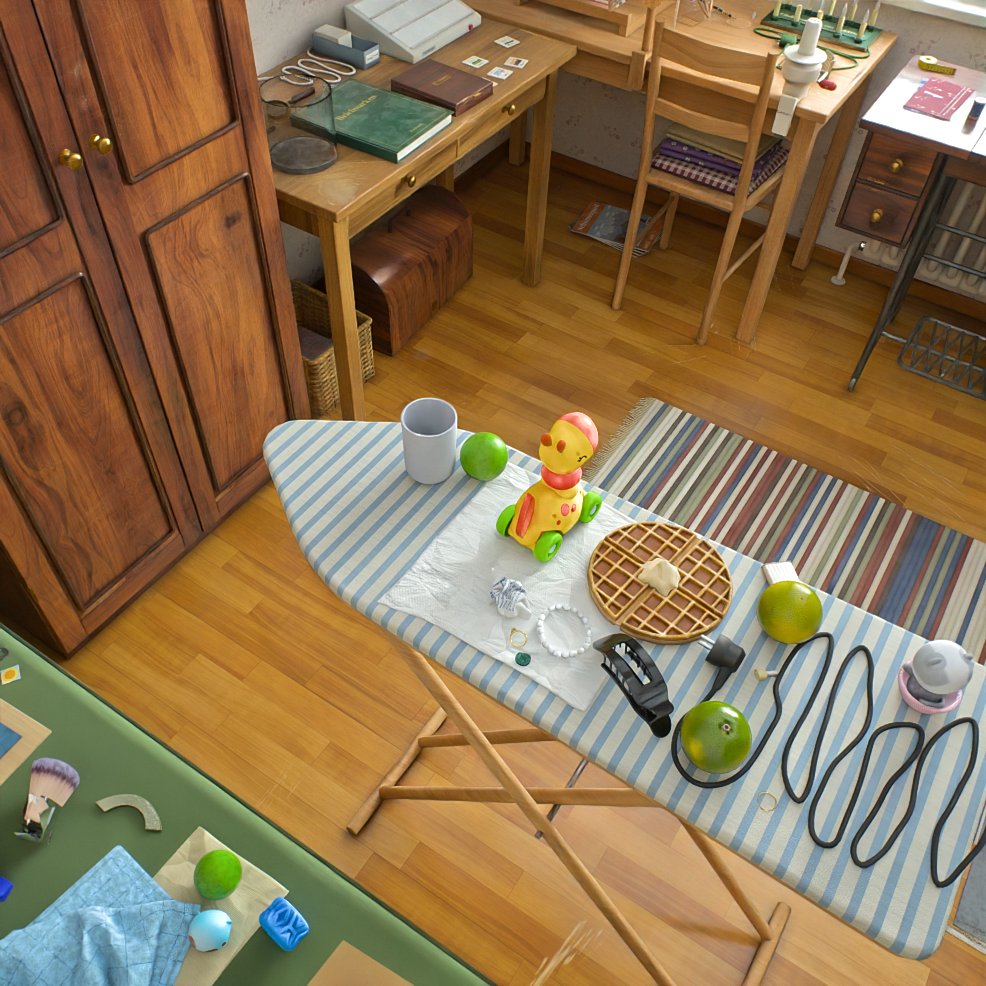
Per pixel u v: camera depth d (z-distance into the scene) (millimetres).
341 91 2195
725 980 1661
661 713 983
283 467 1256
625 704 1036
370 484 1240
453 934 1698
